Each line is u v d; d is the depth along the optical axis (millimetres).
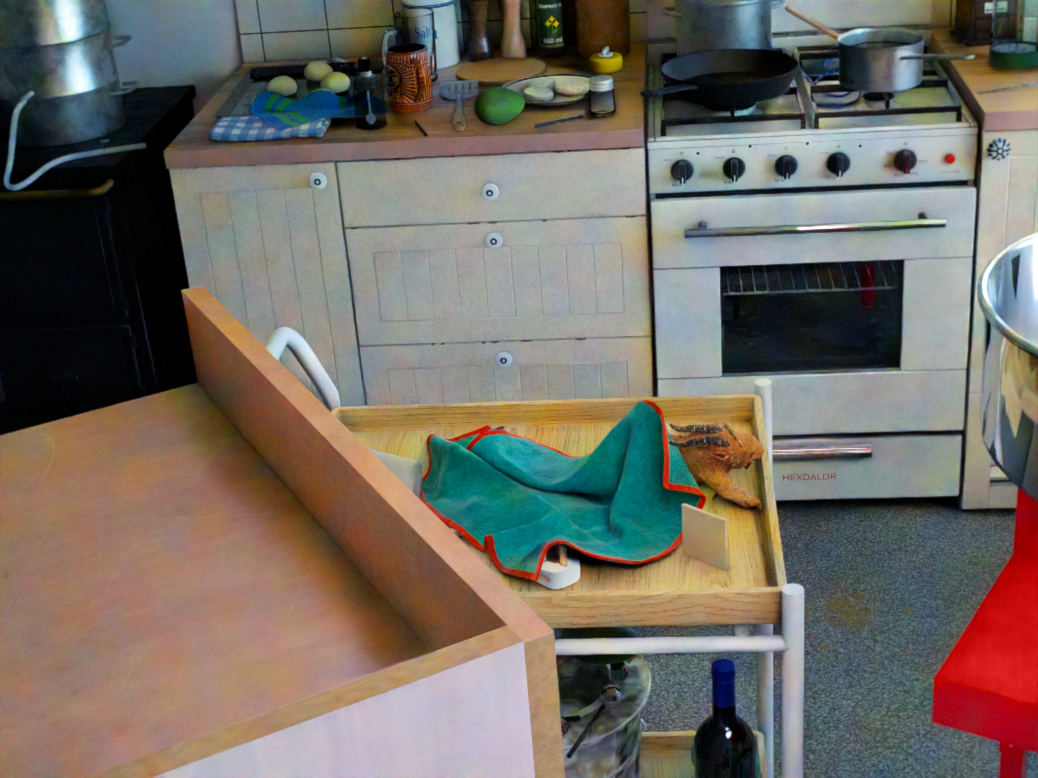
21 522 1145
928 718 2629
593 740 1840
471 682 813
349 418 2031
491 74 3277
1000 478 3158
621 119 2951
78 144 3187
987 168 2886
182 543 1102
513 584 1683
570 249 3013
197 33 3548
